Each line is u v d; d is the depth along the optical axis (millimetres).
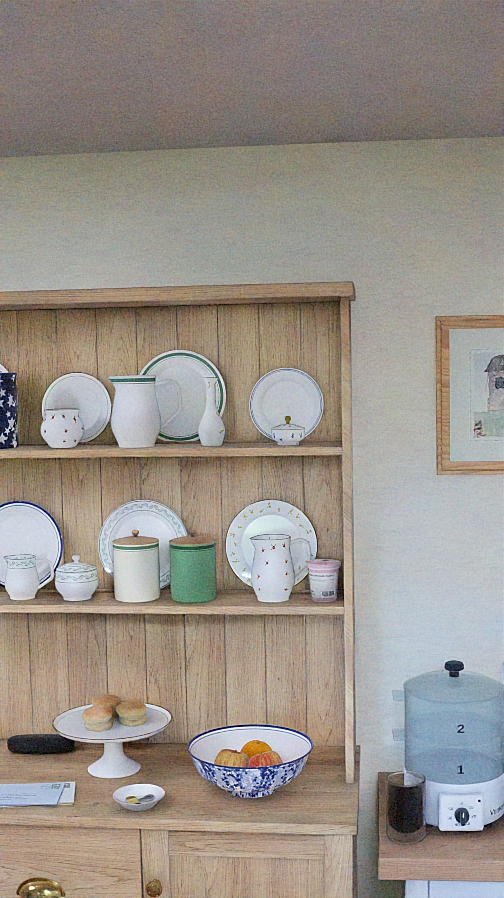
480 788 2212
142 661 2637
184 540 2464
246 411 2559
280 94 2038
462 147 2474
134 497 2606
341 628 2577
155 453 2408
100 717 2405
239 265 2552
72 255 2593
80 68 1825
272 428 2431
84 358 2591
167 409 2563
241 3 1508
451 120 2287
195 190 2549
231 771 2229
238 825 2183
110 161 2565
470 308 2502
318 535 2565
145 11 1534
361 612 2588
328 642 2583
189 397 2558
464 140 2473
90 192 2576
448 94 2058
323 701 2596
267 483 2568
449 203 2488
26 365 2608
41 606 2466
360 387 2545
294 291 2312
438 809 2206
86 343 2588
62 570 2496
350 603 2384
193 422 2557
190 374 2558
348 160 2505
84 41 1671
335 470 2548
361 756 2617
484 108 2179
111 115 2181
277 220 2534
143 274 2578
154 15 1553
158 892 2193
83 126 2277
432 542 2556
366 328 2532
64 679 2663
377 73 1898
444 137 2465
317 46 1726
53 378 2603
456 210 2487
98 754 2580
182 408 2560
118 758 2461
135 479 2602
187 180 2549
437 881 2132
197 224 2555
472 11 1558
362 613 2588
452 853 2130
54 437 2458
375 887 2640
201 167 2543
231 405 2562
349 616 2386
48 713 2674
